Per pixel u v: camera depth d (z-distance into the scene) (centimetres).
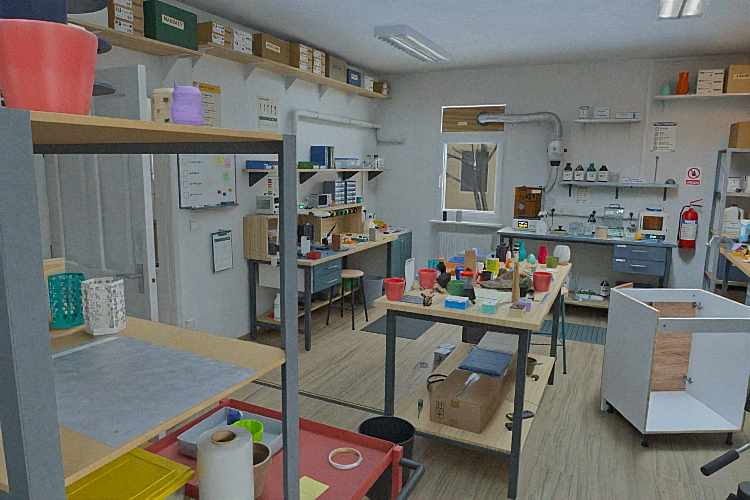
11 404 46.2
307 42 477.7
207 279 409.4
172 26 319.9
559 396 354.5
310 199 514.3
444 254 634.4
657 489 251.4
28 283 45.6
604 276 567.0
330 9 373.8
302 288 433.0
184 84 370.6
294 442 88.5
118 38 297.8
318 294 524.7
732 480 258.6
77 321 98.0
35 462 47.5
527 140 583.0
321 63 487.1
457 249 626.0
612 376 320.9
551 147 552.3
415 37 431.8
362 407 333.3
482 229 620.8
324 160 519.4
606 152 548.6
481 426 262.2
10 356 45.0
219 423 147.7
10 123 43.1
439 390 274.7
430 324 510.6
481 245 612.1
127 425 61.0
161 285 384.7
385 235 580.9
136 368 77.7
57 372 75.6
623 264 501.2
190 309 395.5
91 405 65.6
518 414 236.4
